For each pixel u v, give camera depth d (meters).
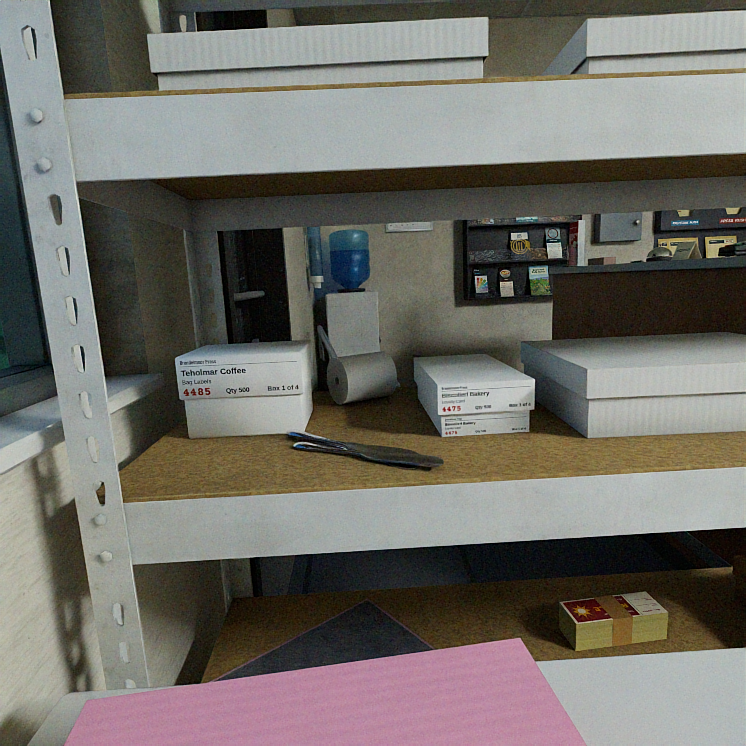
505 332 3.751
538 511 0.448
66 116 0.377
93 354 0.407
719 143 0.396
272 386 0.580
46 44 0.365
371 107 0.383
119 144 0.382
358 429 0.602
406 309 3.696
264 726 0.256
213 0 0.711
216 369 0.576
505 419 0.559
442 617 0.807
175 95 0.377
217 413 0.589
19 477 0.434
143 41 0.755
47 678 0.457
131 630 0.452
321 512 0.441
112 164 0.384
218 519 0.439
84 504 0.429
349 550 0.448
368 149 0.388
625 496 0.448
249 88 0.379
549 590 0.863
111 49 0.649
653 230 3.652
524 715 0.255
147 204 0.598
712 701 0.346
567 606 0.753
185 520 0.438
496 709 0.259
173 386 0.803
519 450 0.504
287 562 1.905
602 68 0.465
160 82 0.455
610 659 0.387
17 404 0.525
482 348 3.767
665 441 0.510
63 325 0.402
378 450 0.508
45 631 0.458
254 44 0.446
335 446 0.537
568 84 0.385
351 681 0.282
